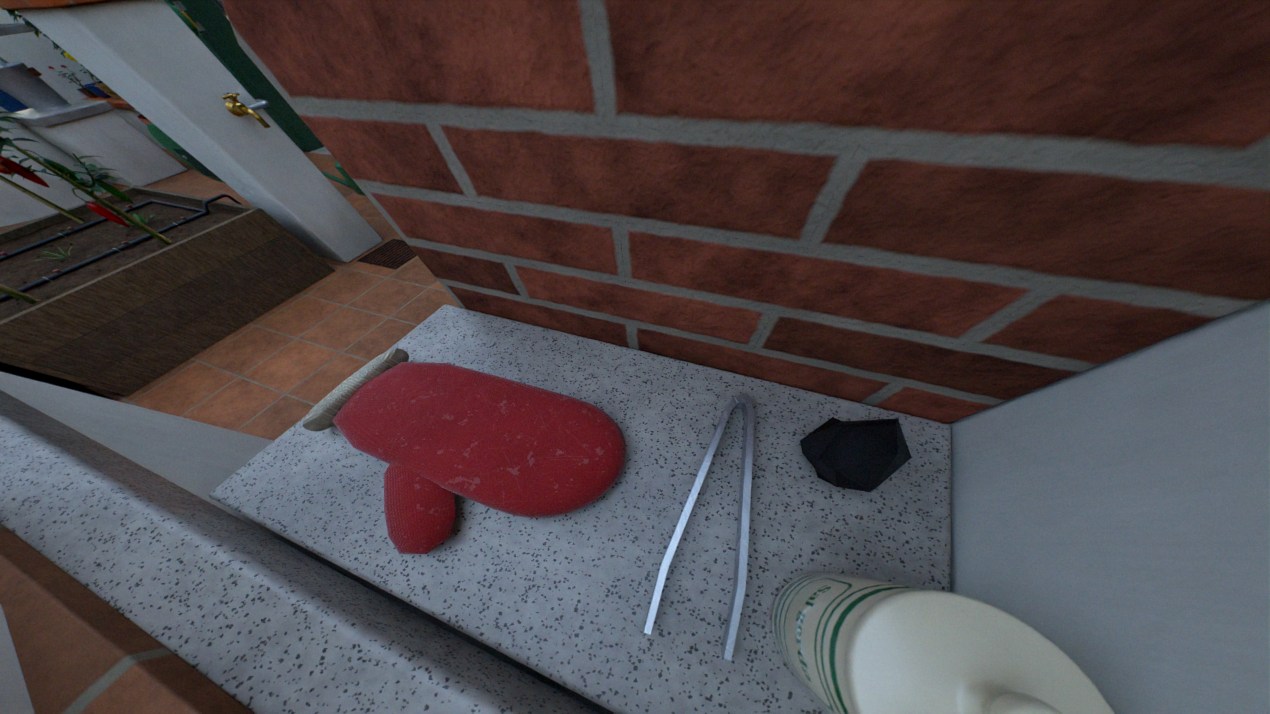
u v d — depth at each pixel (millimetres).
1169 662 138
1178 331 179
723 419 314
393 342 1582
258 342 1634
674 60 150
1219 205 133
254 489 315
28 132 2558
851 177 167
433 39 176
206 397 1444
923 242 183
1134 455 180
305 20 189
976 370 251
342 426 323
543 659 230
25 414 373
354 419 324
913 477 289
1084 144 131
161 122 1386
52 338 1254
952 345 238
